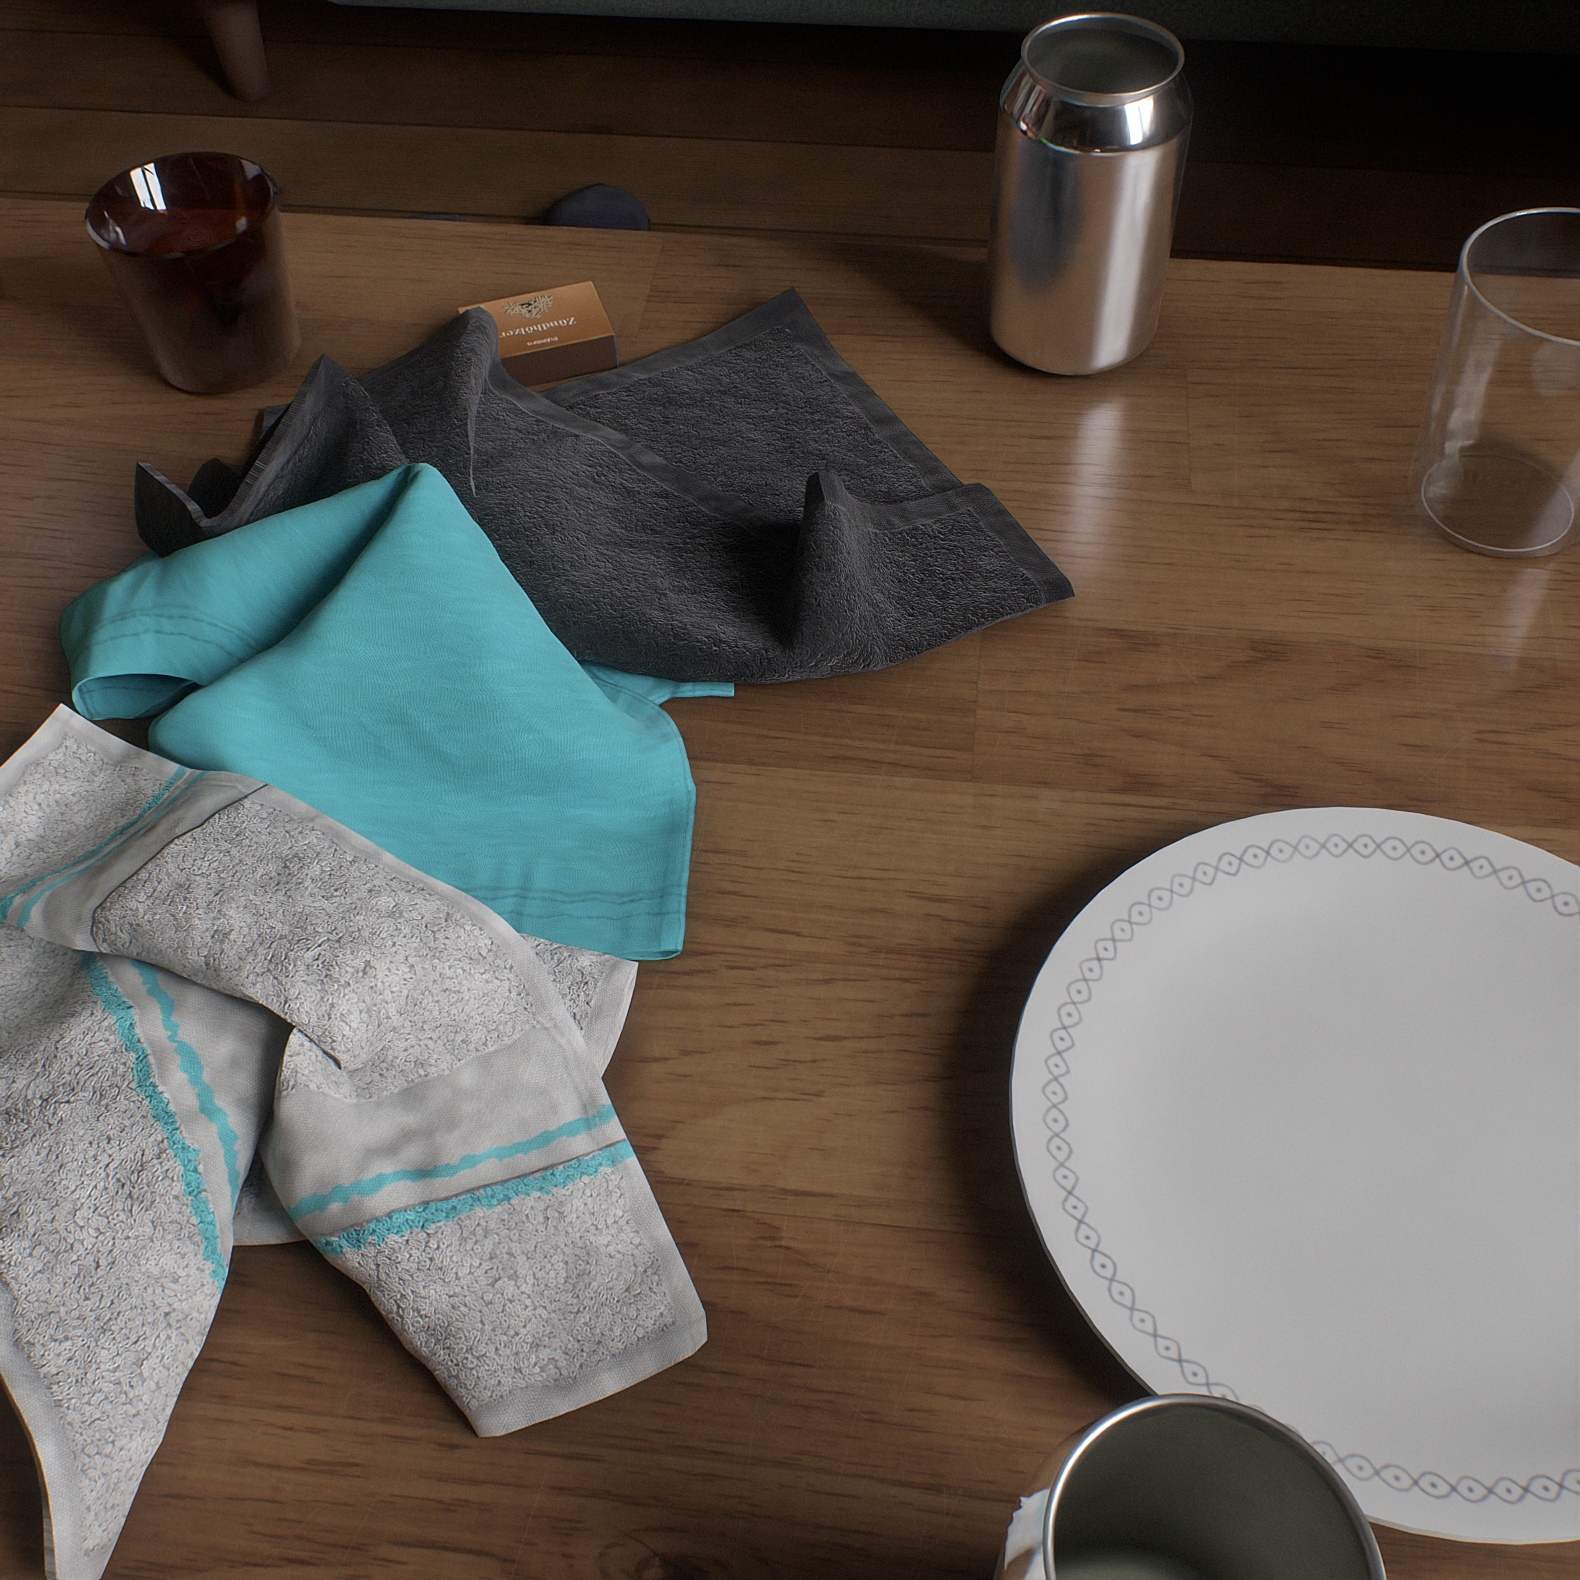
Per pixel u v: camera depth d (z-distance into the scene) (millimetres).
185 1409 419
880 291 697
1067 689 560
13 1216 419
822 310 689
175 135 1627
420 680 520
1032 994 464
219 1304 435
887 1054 476
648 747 526
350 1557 396
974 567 585
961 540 594
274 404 659
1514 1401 405
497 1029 459
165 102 1664
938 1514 400
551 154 1594
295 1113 428
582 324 660
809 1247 442
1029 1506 302
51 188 1574
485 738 520
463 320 625
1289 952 484
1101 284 619
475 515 567
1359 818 500
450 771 526
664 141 1605
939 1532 397
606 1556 396
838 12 1486
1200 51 1688
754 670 546
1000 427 642
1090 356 643
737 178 1564
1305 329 676
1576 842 518
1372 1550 285
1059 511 613
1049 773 538
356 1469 409
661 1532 399
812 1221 446
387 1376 423
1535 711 550
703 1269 438
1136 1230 430
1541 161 1557
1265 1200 438
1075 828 524
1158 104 578
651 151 1594
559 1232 430
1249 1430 320
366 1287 419
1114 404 650
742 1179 454
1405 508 611
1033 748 544
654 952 496
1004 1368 421
